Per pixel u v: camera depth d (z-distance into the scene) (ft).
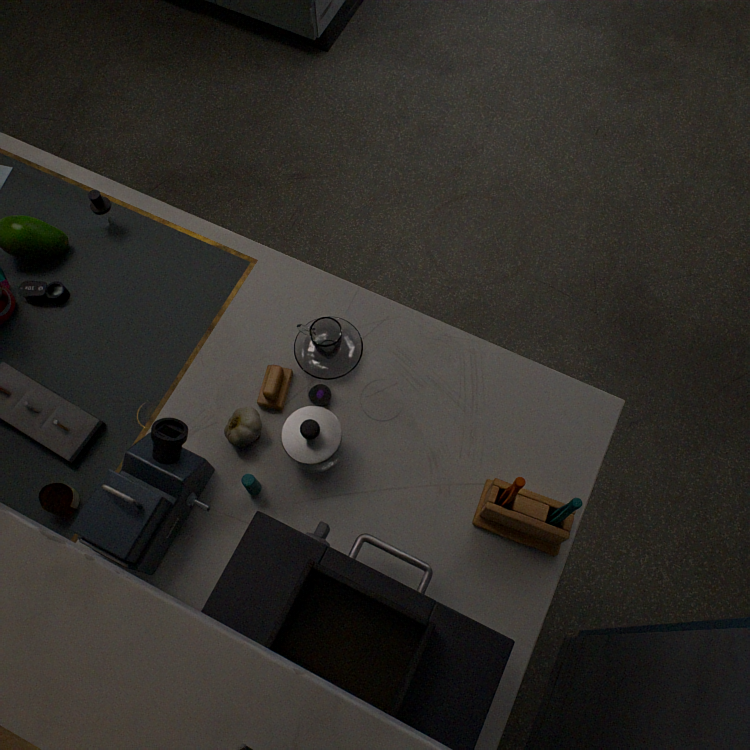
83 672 0.822
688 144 6.729
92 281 2.913
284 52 7.223
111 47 7.260
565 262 6.209
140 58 7.197
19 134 6.807
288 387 2.707
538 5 7.480
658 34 7.305
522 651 2.341
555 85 7.032
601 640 4.103
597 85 7.030
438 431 2.649
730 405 5.669
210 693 0.813
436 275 6.161
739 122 6.834
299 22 6.695
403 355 2.774
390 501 2.543
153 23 7.395
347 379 2.734
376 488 2.563
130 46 7.264
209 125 6.843
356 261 6.221
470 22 7.384
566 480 2.572
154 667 0.824
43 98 6.988
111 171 6.625
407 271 6.179
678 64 7.138
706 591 5.098
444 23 7.379
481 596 2.411
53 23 7.400
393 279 6.147
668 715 2.818
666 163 6.640
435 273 6.169
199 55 7.211
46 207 3.062
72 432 2.562
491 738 2.239
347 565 1.912
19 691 0.814
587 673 4.086
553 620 5.023
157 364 2.762
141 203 3.069
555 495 2.550
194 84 7.054
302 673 0.823
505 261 6.216
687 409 5.656
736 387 5.731
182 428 2.376
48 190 3.098
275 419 2.670
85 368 2.756
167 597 0.861
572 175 6.588
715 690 2.536
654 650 3.256
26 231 2.800
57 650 0.832
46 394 2.635
